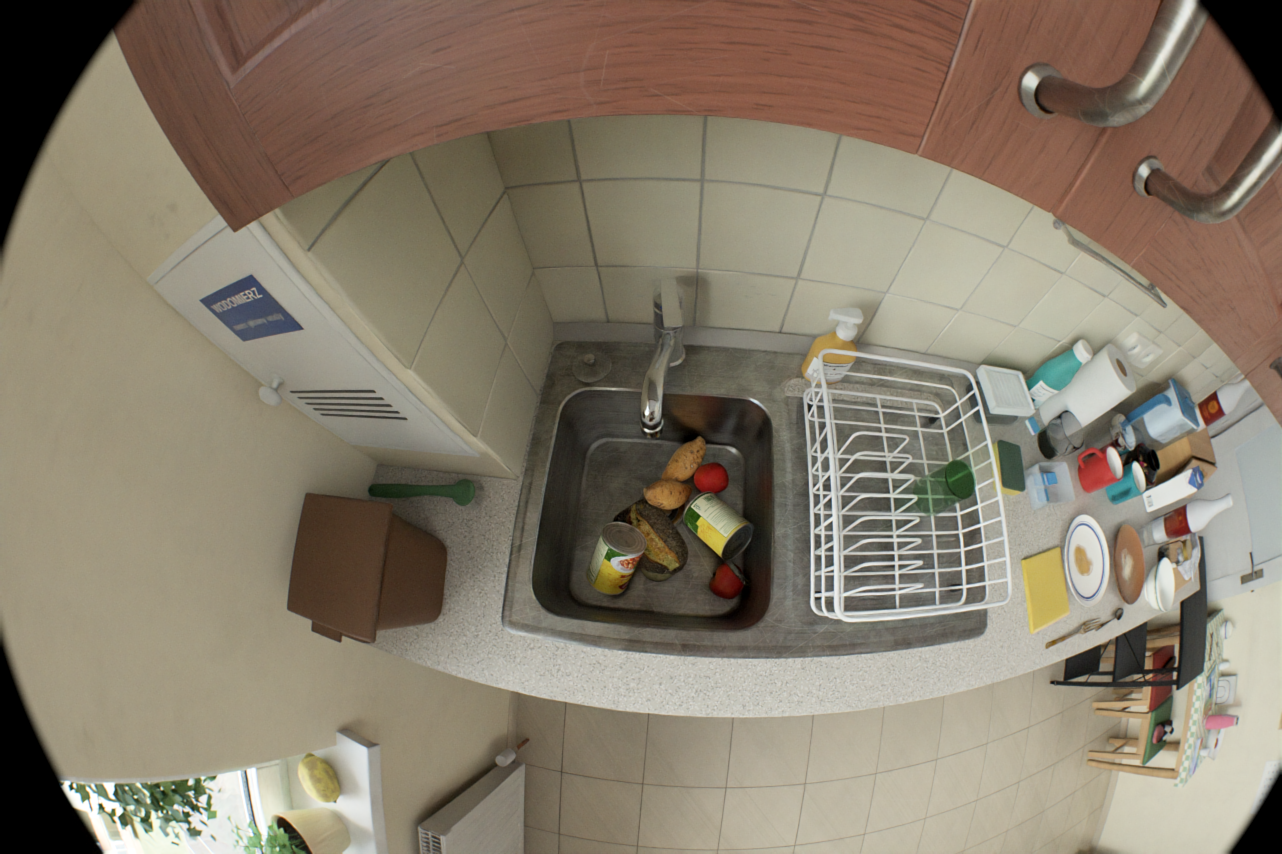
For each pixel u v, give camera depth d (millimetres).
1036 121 59
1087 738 873
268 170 82
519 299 524
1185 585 399
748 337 667
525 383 583
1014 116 62
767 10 58
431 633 491
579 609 610
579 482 746
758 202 429
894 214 403
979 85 59
